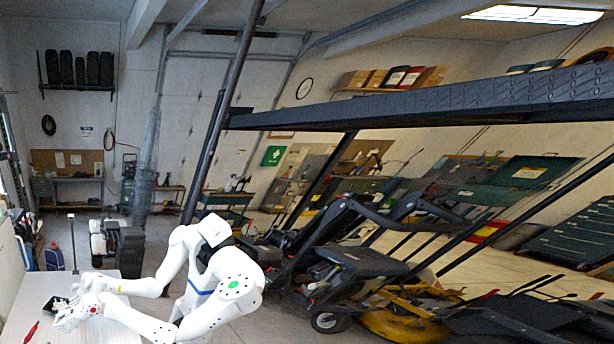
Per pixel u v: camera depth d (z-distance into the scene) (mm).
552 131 3588
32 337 1061
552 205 3614
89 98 4081
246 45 1166
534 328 1425
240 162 5016
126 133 4509
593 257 3149
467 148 4383
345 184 5115
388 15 2716
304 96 4254
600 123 3255
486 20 3273
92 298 804
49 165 4818
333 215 1716
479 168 4251
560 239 3362
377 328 2061
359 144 4940
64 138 4499
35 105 4100
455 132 4515
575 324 1342
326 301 2056
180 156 4843
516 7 2899
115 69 3831
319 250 1919
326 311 2050
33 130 4369
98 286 880
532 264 3449
